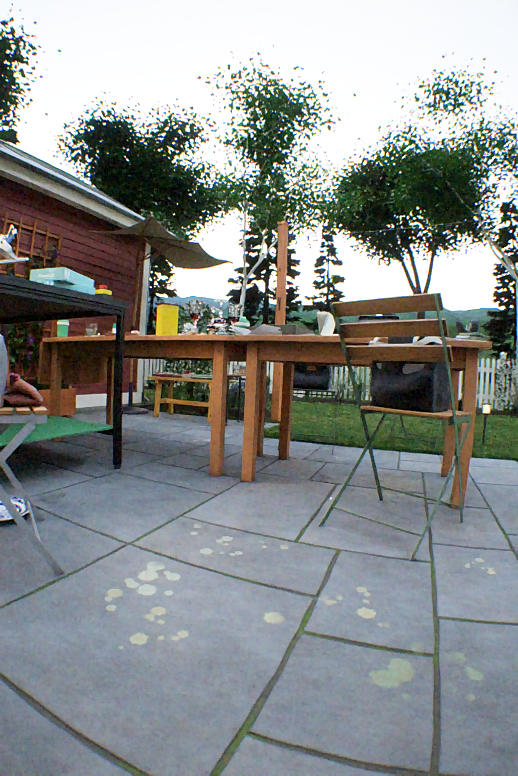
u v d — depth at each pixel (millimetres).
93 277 4265
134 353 2245
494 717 427
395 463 2414
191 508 1523
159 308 2162
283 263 4137
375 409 1422
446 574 965
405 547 1169
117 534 1211
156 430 3375
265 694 562
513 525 1272
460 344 1463
